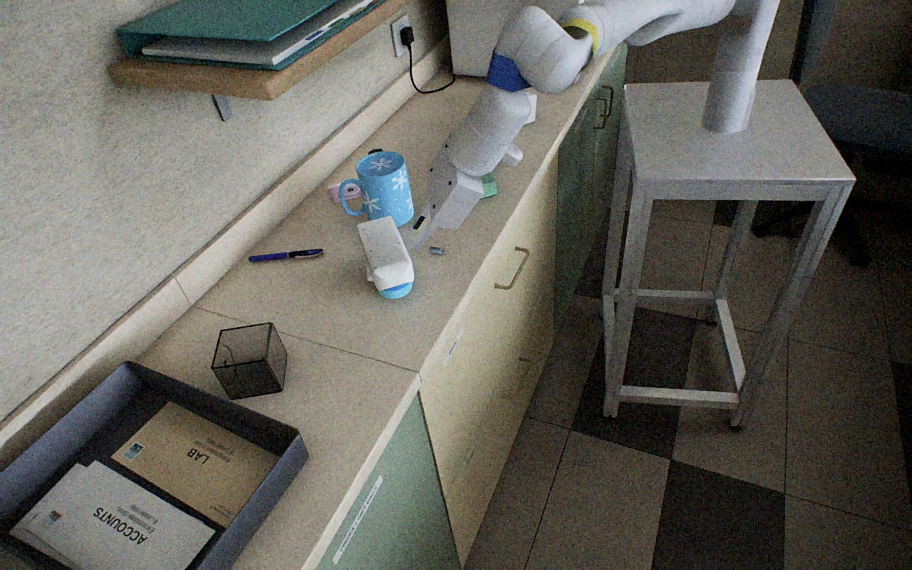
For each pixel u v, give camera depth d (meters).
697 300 1.960
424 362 0.862
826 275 2.164
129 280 0.903
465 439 1.184
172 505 0.722
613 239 1.835
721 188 1.168
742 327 2.014
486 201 1.164
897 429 1.671
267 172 1.140
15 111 0.706
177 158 0.937
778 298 1.375
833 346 1.915
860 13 2.664
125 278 0.895
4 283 0.735
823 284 2.131
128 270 0.897
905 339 1.908
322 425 0.794
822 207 1.161
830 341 1.932
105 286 0.867
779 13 2.792
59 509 0.727
